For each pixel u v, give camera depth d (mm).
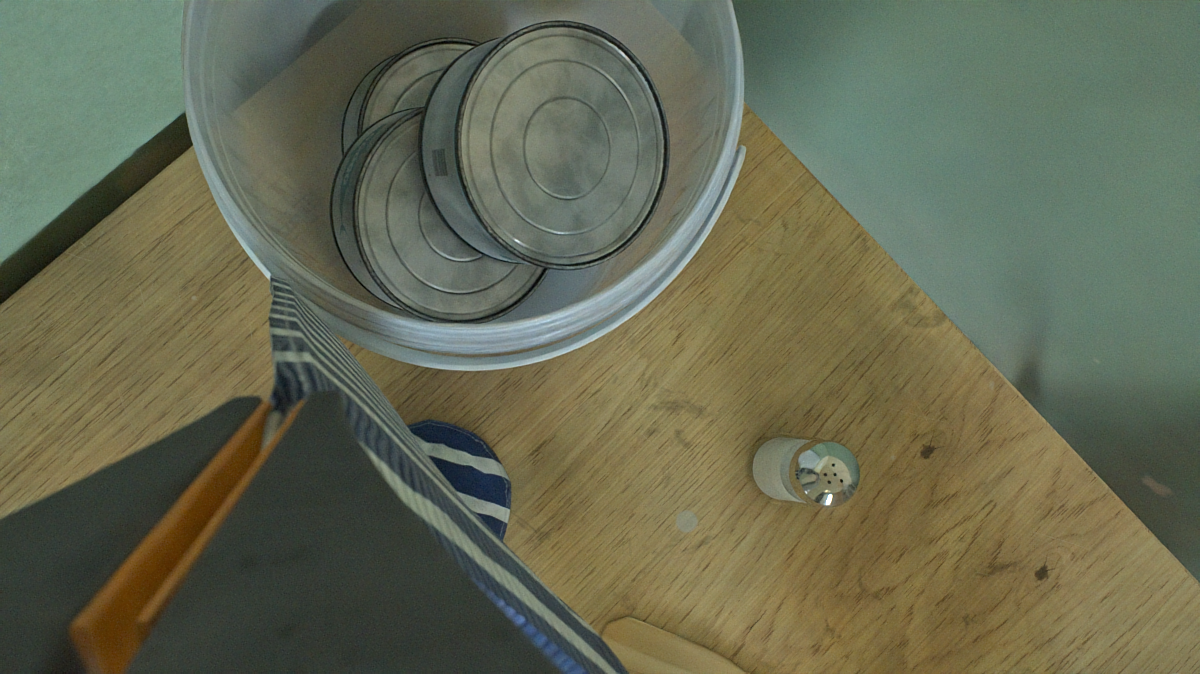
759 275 532
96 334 497
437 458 499
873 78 1044
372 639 59
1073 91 821
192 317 502
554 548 506
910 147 1086
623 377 519
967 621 521
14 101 409
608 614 505
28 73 401
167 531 79
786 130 1296
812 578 516
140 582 73
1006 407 536
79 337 496
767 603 513
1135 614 530
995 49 859
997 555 526
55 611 66
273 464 88
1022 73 855
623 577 507
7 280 521
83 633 65
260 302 506
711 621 509
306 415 101
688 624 508
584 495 510
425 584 65
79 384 494
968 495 529
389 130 387
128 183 535
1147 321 977
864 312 535
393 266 400
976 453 532
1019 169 959
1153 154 802
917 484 527
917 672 516
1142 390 1077
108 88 451
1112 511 535
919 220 1192
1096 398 1170
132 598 72
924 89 986
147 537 77
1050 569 528
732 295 529
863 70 1048
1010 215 1030
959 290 1243
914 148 1081
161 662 58
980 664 519
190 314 502
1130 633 528
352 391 150
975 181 1035
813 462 437
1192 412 1032
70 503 82
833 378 529
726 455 519
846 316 534
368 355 508
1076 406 1225
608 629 499
